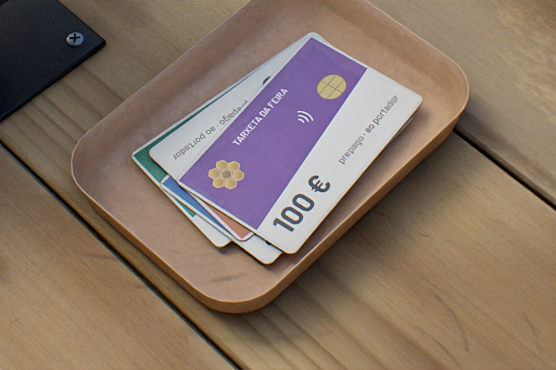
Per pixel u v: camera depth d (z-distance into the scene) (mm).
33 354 533
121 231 552
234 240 552
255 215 557
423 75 597
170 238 560
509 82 600
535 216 561
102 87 606
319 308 540
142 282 549
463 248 554
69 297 546
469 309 538
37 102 602
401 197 568
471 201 566
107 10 631
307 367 526
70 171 581
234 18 602
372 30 608
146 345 533
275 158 572
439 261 551
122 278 550
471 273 547
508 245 554
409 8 625
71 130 593
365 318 537
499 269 548
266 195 562
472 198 567
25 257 557
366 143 575
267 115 585
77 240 561
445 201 566
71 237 562
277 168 569
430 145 564
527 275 546
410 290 544
